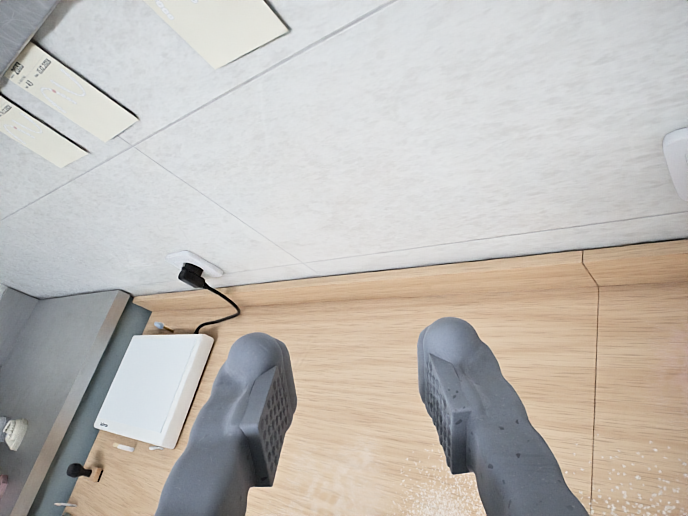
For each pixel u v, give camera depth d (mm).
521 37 321
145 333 1216
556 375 533
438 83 373
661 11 283
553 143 398
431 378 153
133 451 993
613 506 443
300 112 444
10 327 1540
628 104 346
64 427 1077
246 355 154
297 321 860
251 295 910
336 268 745
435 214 539
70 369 1151
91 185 702
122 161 613
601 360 511
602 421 483
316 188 554
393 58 363
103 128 546
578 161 410
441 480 558
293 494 682
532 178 444
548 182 443
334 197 561
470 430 133
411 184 500
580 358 525
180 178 615
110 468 1017
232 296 947
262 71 410
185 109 484
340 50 369
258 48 388
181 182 624
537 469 114
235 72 419
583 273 532
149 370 1034
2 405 1336
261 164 538
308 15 348
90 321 1218
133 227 808
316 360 782
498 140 412
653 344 487
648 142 372
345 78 393
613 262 497
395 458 608
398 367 673
